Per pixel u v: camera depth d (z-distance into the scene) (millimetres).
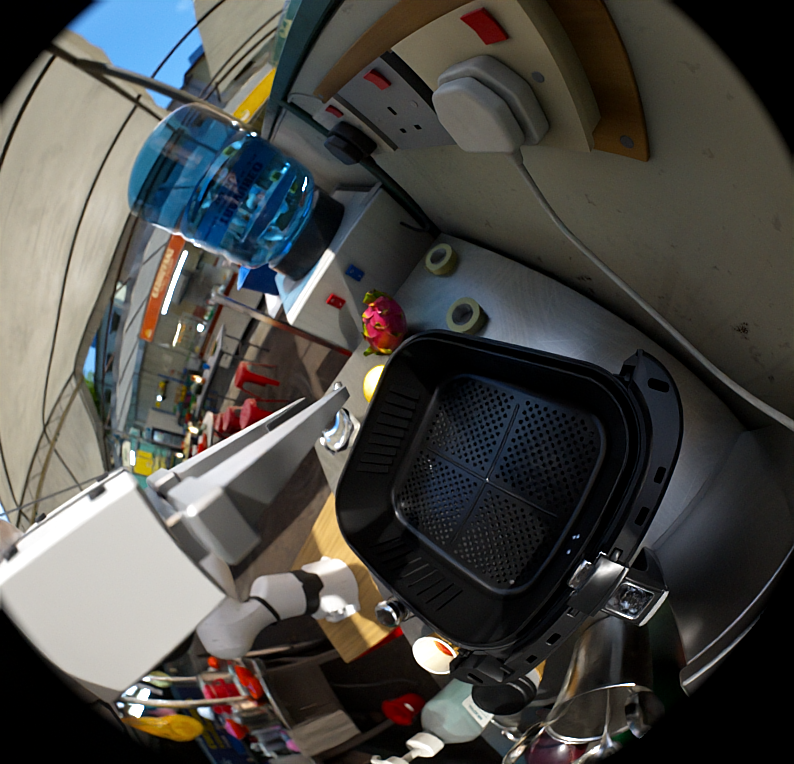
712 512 64
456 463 299
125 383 4470
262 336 3874
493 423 298
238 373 2706
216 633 214
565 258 246
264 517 2283
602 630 92
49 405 1324
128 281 2584
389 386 304
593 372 156
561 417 231
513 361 201
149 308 3300
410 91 110
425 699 587
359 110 161
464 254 415
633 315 208
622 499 109
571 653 105
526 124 73
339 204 518
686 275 97
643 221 105
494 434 280
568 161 121
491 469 266
